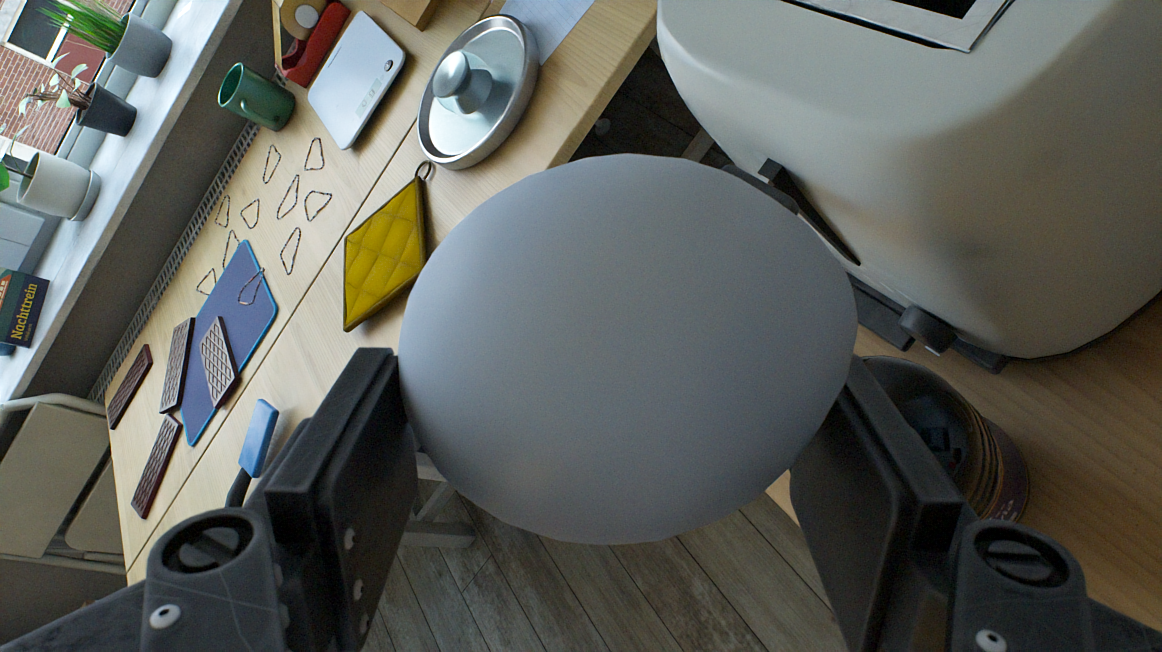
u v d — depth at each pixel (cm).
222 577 7.4
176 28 134.4
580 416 8.7
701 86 23.6
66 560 156.5
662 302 8.5
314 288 99.5
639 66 178.6
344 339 90.9
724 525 130.1
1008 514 27.4
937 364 33.7
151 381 128.0
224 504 98.6
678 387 8.5
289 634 8.4
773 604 120.6
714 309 8.6
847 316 9.4
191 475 107.4
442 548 175.2
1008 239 20.4
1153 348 28.8
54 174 131.2
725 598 126.2
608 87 73.3
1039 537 8.1
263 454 91.6
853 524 9.9
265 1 132.4
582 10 78.4
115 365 148.3
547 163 75.1
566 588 148.4
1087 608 7.2
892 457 9.1
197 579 7.4
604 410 8.7
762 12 21.8
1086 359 30.1
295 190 111.5
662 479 9.0
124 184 127.2
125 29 129.6
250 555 7.7
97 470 154.5
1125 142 18.4
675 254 8.7
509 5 88.1
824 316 9.0
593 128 183.1
